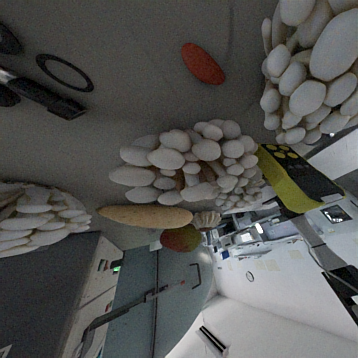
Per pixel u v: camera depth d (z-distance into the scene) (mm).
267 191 388
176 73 74
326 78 51
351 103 63
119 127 91
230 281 3807
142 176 69
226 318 2845
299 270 2170
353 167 444
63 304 178
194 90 84
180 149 69
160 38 60
